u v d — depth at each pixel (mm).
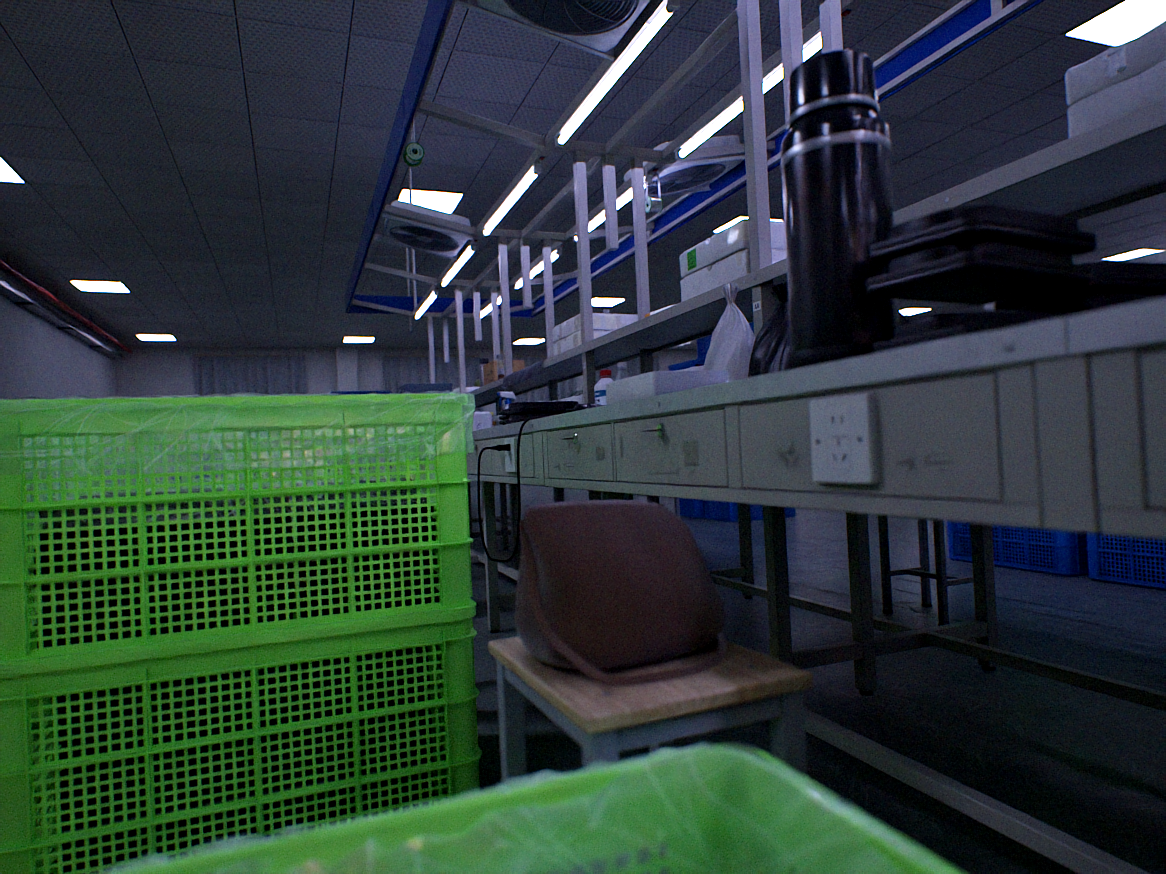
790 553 4479
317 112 5235
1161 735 1606
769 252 1868
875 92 840
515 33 4368
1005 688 1946
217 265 9051
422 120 5434
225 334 13744
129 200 6758
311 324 13155
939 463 626
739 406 908
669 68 4853
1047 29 4594
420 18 4175
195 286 10041
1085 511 510
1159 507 468
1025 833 1003
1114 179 1242
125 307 11117
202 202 6894
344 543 1321
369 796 1264
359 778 1259
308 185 6596
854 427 706
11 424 1102
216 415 1200
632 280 10884
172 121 5268
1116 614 2660
